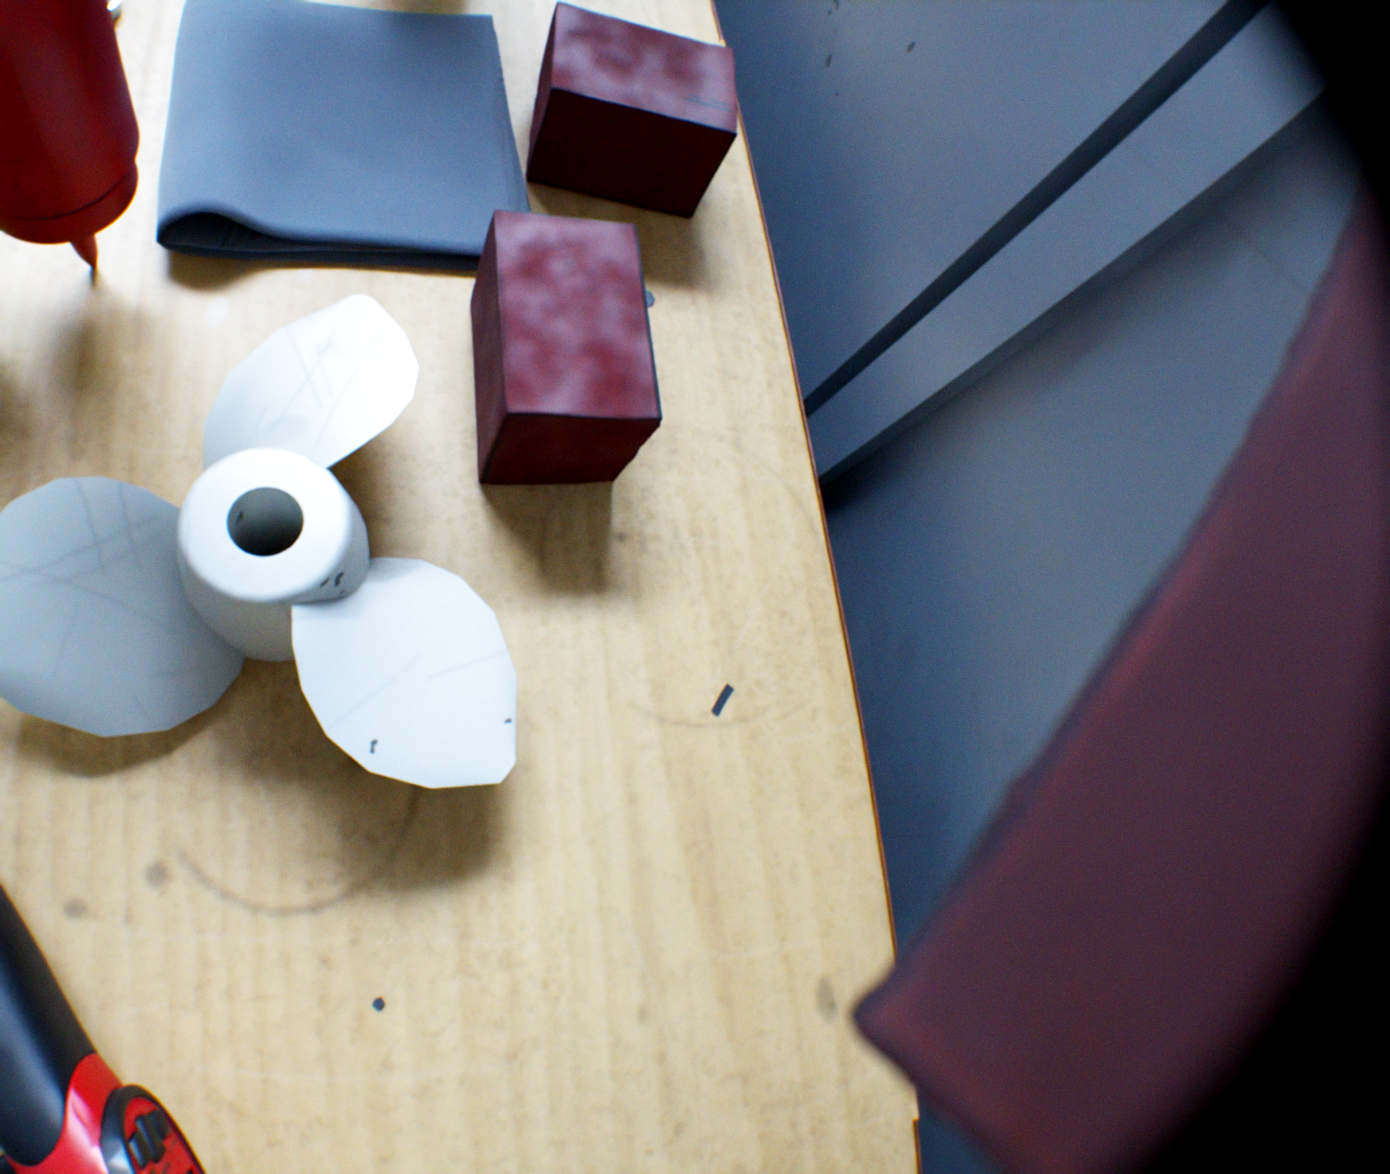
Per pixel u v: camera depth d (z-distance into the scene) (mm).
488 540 262
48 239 211
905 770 306
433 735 202
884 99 323
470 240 294
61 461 235
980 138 270
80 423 240
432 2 346
